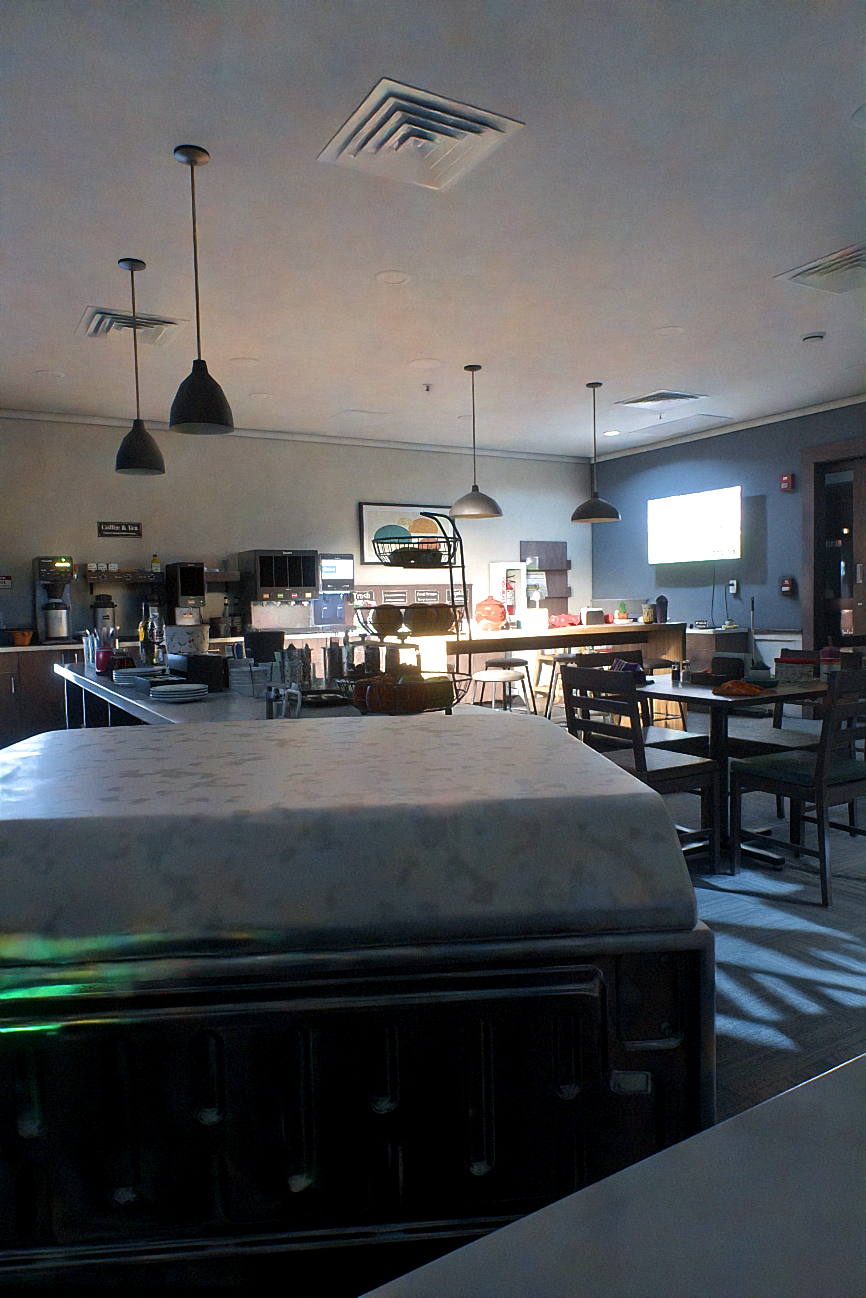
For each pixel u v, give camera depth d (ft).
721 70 8.501
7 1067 2.083
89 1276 2.128
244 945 2.087
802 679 11.930
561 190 10.939
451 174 10.352
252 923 2.091
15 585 22.449
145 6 7.407
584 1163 2.219
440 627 6.779
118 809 2.372
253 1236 2.189
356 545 27.433
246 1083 2.132
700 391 22.027
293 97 8.792
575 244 12.631
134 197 10.867
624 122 9.397
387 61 8.239
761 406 23.978
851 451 22.991
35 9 7.413
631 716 10.419
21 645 21.103
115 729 3.920
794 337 17.517
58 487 22.888
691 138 9.759
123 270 13.224
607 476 31.496
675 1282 1.149
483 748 3.203
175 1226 2.139
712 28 7.865
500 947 2.141
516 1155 2.198
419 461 28.494
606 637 21.434
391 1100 2.179
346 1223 2.210
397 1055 2.160
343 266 13.263
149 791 2.593
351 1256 2.178
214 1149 2.135
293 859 2.209
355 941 2.108
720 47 8.141
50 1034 2.087
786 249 12.993
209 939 2.079
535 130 9.518
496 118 9.227
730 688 10.671
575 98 8.923
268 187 10.685
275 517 26.013
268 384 20.331
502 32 7.854
